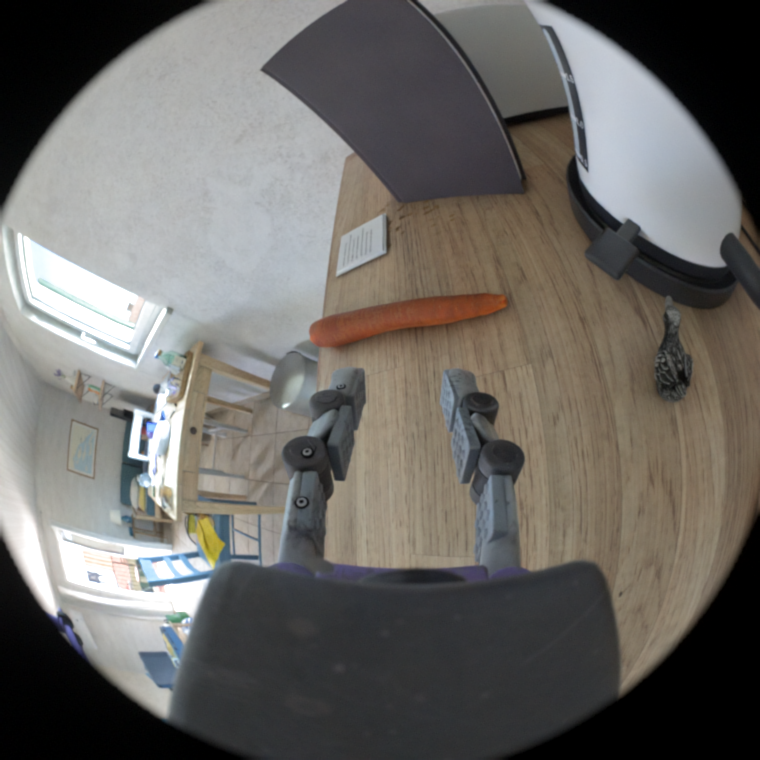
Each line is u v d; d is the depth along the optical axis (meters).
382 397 0.209
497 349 0.167
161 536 2.899
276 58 0.096
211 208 0.514
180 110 0.242
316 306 0.945
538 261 0.164
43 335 0.809
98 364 1.313
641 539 0.074
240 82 0.235
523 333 0.159
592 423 0.118
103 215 0.394
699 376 0.074
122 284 0.682
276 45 0.173
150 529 2.790
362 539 0.179
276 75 0.117
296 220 0.596
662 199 0.056
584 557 0.094
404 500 0.172
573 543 0.101
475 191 0.210
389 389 0.208
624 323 0.118
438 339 0.196
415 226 0.249
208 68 0.173
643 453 0.093
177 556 1.049
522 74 0.132
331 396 0.095
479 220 0.206
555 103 0.155
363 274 0.270
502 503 0.055
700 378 0.073
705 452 0.060
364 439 0.207
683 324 0.087
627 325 0.116
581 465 0.115
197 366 1.055
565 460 0.122
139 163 0.315
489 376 0.166
